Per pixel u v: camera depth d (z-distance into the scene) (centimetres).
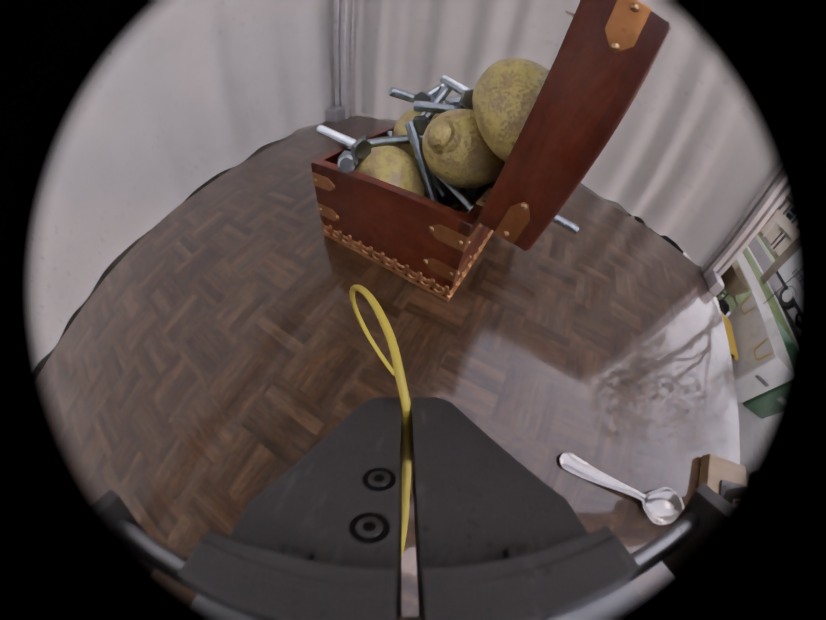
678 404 19.5
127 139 18.4
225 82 29.3
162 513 9.5
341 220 26.6
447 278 23.7
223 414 17.1
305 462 5.6
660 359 23.4
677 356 23.7
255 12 23.5
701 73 14.8
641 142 34.0
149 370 17.5
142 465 11.5
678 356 23.7
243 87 34.5
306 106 50.7
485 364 22.5
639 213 44.4
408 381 21.1
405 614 8.7
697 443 15.7
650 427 18.2
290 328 22.9
